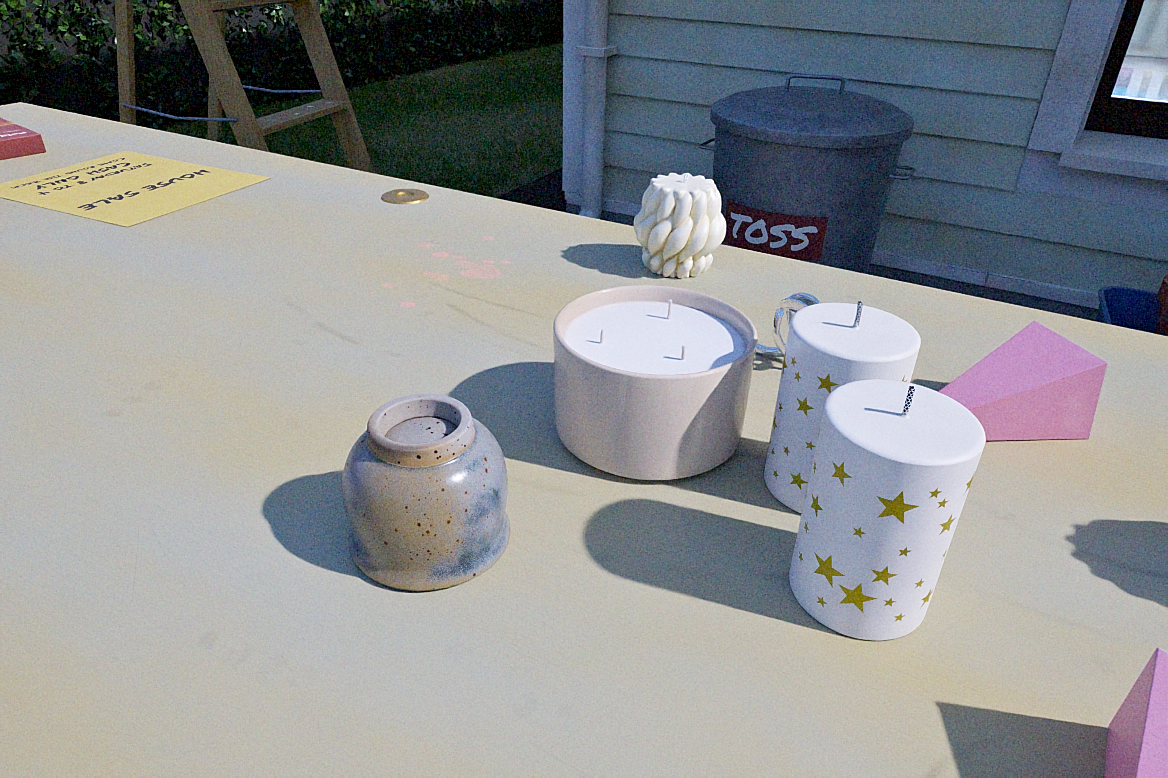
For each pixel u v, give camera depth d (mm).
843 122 1723
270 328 654
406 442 399
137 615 385
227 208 916
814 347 413
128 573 410
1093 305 2049
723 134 1876
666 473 476
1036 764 326
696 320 527
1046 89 1892
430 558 393
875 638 379
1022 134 1971
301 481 479
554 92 5320
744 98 1883
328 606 393
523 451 511
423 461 382
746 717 343
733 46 2225
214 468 489
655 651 374
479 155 3964
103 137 1190
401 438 402
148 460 494
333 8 5183
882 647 378
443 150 4034
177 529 440
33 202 919
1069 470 506
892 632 378
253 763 320
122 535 435
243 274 750
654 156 2495
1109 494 485
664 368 470
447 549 393
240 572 412
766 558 430
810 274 780
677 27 2282
